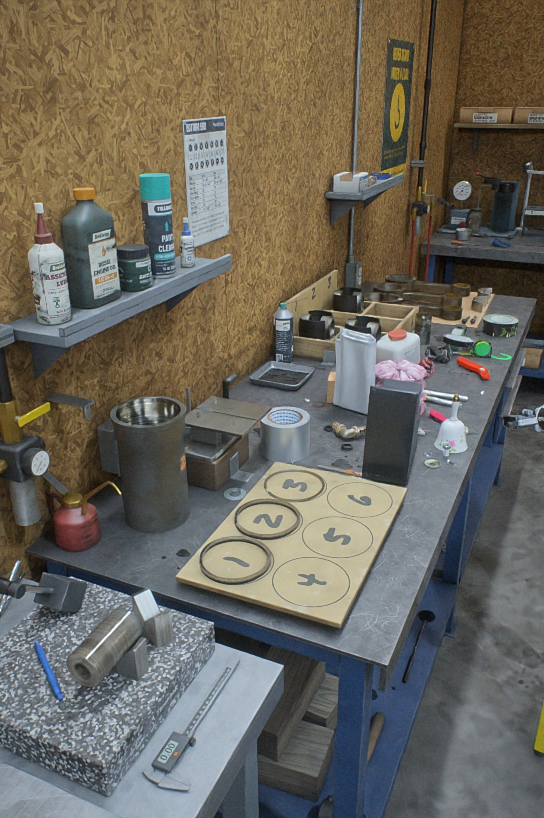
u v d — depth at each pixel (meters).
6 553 1.379
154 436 1.374
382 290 2.950
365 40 2.736
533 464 3.529
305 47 2.244
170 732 1.041
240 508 1.479
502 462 3.550
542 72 4.144
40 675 1.065
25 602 1.305
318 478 1.606
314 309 2.594
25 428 1.368
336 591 1.250
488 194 4.529
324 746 1.681
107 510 1.548
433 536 1.450
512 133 4.335
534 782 1.930
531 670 2.298
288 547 1.370
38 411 1.269
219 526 1.437
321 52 2.367
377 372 1.934
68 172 1.356
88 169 1.407
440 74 3.929
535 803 1.874
